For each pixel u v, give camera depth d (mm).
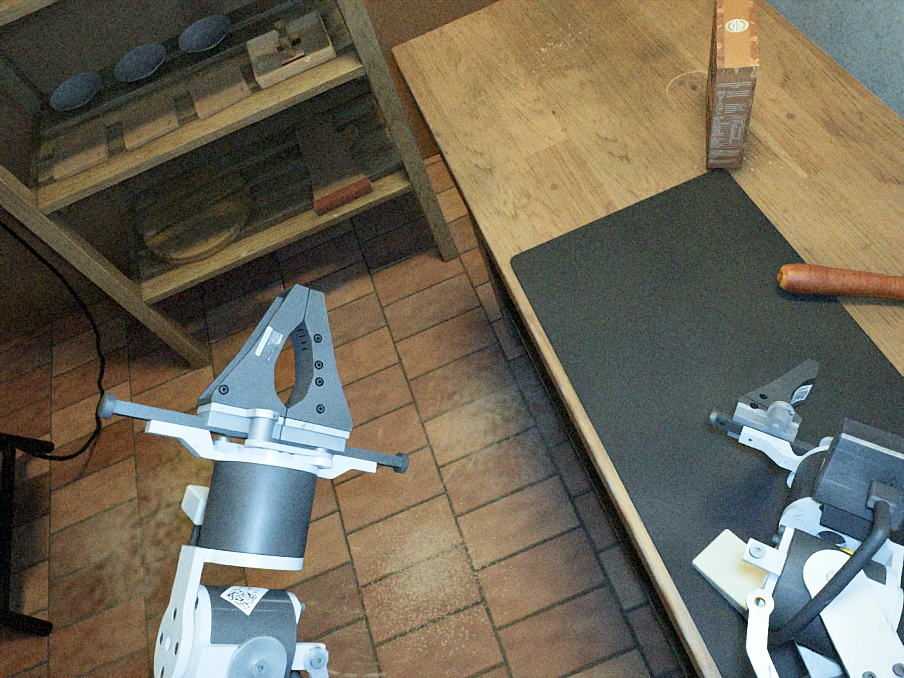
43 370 1906
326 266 1853
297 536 350
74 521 1625
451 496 1435
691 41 841
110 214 1773
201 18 1461
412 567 1380
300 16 1376
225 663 310
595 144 791
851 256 641
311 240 1918
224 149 1733
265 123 1713
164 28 1452
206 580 1469
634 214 722
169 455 1658
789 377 483
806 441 562
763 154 727
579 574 1296
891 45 788
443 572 1358
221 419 351
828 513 356
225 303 1875
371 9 1570
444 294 1711
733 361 612
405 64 952
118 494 1634
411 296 1732
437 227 1644
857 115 724
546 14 936
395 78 1734
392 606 1348
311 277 1846
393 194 1518
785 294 634
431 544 1393
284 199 1584
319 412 383
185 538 1532
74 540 1598
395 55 969
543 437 1457
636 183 747
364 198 1523
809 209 679
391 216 1892
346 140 1606
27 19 1351
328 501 1496
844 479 341
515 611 1289
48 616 1516
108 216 1776
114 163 1269
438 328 1662
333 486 1515
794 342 608
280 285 1858
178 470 1629
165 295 1531
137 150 1273
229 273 1927
